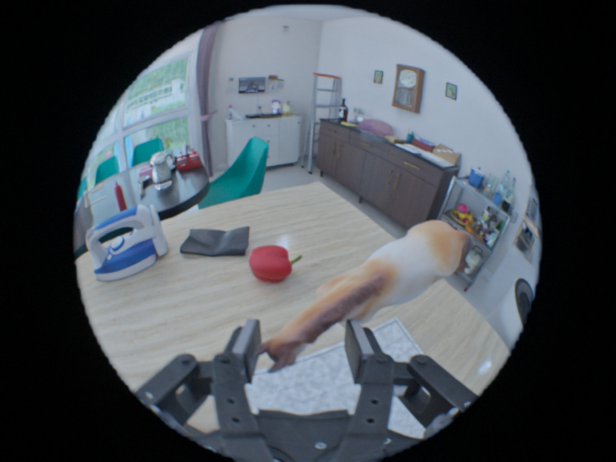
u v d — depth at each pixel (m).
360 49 2.034
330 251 0.546
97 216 0.836
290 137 3.007
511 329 0.320
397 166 1.913
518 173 1.085
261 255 0.422
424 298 0.442
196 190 1.069
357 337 0.104
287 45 2.352
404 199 1.965
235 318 0.380
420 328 0.381
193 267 0.465
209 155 2.715
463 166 1.662
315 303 0.120
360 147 2.237
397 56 1.680
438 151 1.723
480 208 1.626
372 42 1.816
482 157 1.434
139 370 0.243
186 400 0.067
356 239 0.591
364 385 0.063
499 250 1.507
